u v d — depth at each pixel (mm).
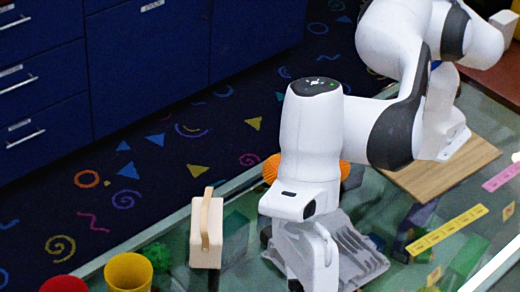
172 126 3307
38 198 2914
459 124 1880
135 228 2837
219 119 3368
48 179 2998
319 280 976
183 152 3183
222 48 3299
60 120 2840
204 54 3234
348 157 1073
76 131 2934
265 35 3470
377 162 1047
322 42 3911
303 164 1004
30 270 2643
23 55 2551
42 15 2518
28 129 2748
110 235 2800
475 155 1887
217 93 3512
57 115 2816
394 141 1020
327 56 3816
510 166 1879
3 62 2506
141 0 2804
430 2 1289
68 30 2634
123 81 2970
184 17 3021
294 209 970
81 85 2821
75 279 1390
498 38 1621
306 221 1091
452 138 1894
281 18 3487
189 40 3117
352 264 1569
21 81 2605
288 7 3479
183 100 3400
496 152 1903
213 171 3109
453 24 1328
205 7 3077
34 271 2642
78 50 2717
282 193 1001
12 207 2866
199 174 3089
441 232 1687
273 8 3403
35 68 2619
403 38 1176
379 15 1219
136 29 2867
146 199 2957
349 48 3888
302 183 1006
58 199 2919
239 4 3220
